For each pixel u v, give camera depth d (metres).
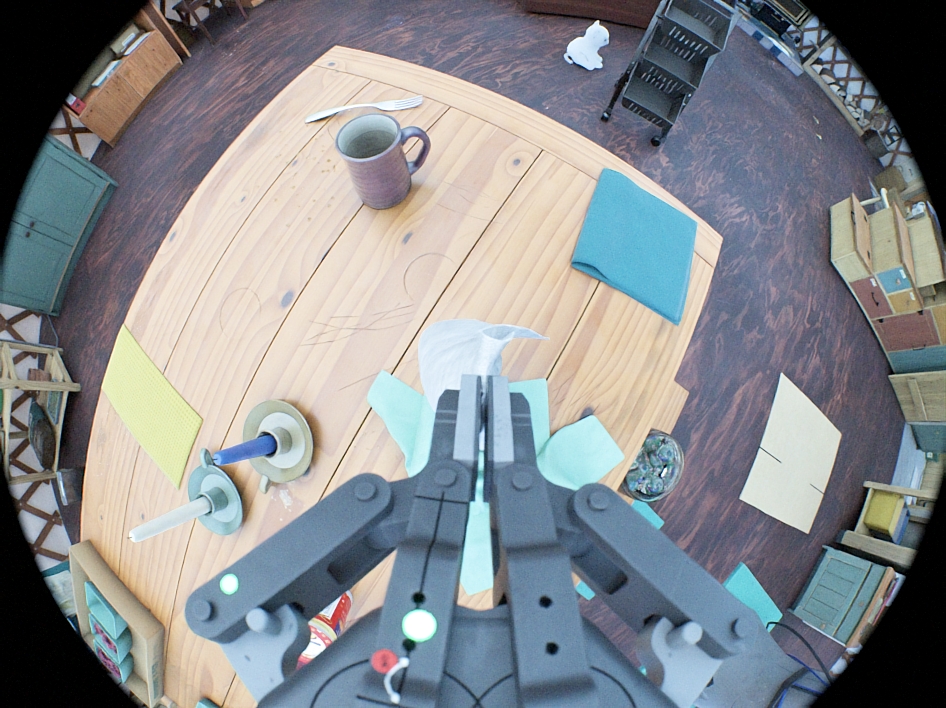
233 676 0.321
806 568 1.145
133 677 0.255
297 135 0.407
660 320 0.410
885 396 1.293
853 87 1.378
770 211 1.302
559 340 0.400
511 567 0.054
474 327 0.261
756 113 1.395
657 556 0.058
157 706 0.573
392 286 0.394
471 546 0.360
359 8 1.294
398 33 1.274
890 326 1.119
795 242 1.300
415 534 0.064
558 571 0.053
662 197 0.428
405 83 0.424
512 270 0.404
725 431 1.176
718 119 1.343
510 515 0.069
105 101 0.820
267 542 0.057
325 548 0.059
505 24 1.316
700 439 1.167
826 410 1.228
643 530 0.064
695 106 1.337
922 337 0.864
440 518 0.067
